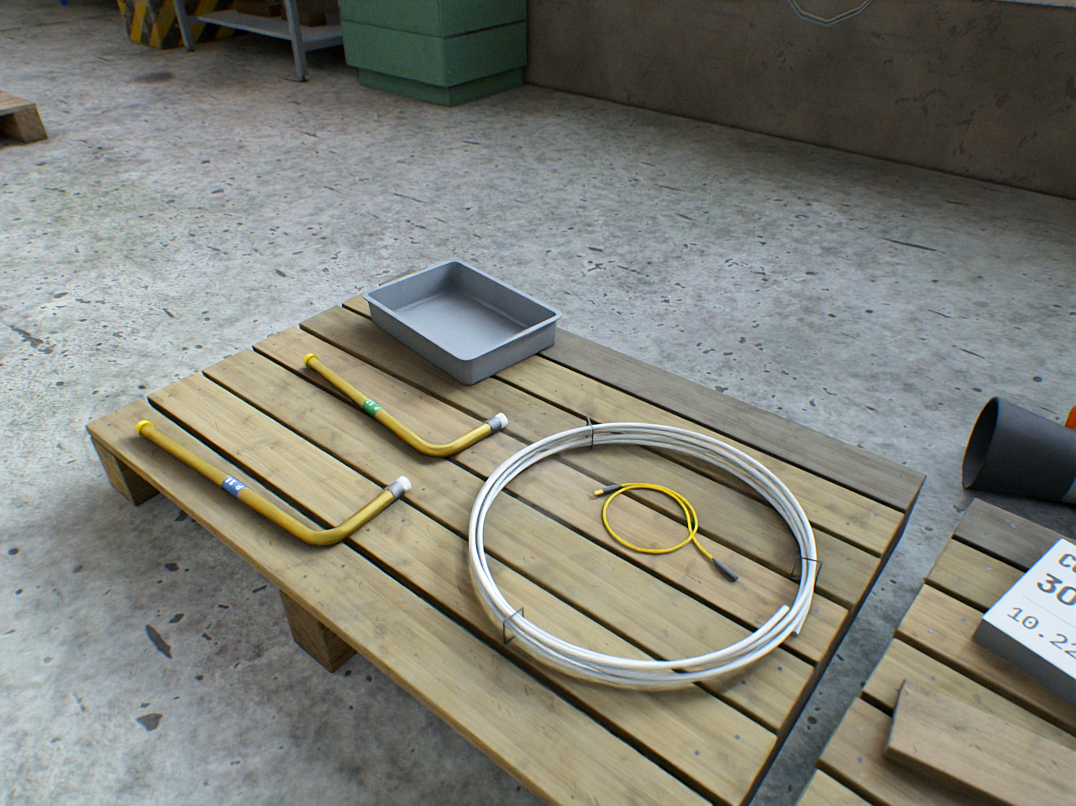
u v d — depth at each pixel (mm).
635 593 1029
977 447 1454
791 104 3000
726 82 3131
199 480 1214
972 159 2678
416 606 1011
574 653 904
